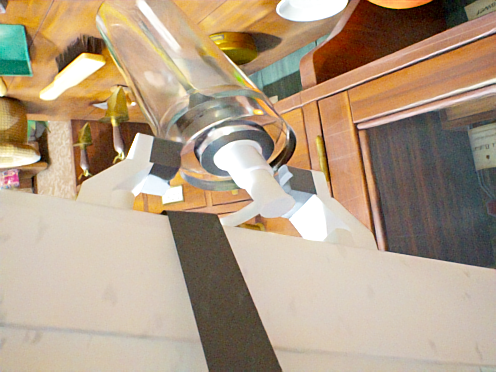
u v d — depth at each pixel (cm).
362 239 14.8
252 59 73.4
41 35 64.9
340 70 45.0
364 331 11.2
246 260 11.5
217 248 11.1
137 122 120.2
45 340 8.7
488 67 29.6
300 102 44.3
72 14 59.6
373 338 11.1
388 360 11.1
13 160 97.3
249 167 15.4
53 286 9.3
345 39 46.2
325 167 41.3
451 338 12.0
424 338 11.7
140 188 15.3
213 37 69.0
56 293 9.2
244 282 10.3
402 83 34.9
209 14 62.7
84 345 8.9
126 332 9.1
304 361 10.3
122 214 11.3
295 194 16.0
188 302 10.1
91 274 9.8
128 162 14.0
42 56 72.3
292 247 12.4
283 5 60.0
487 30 29.6
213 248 11.1
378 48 48.6
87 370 8.6
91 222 10.8
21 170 233.4
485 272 14.6
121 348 9.1
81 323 8.9
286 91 81.0
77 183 109.4
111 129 116.2
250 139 16.4
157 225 11.4
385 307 12.0
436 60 32.5
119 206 12.4
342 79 39.8
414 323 11.9
